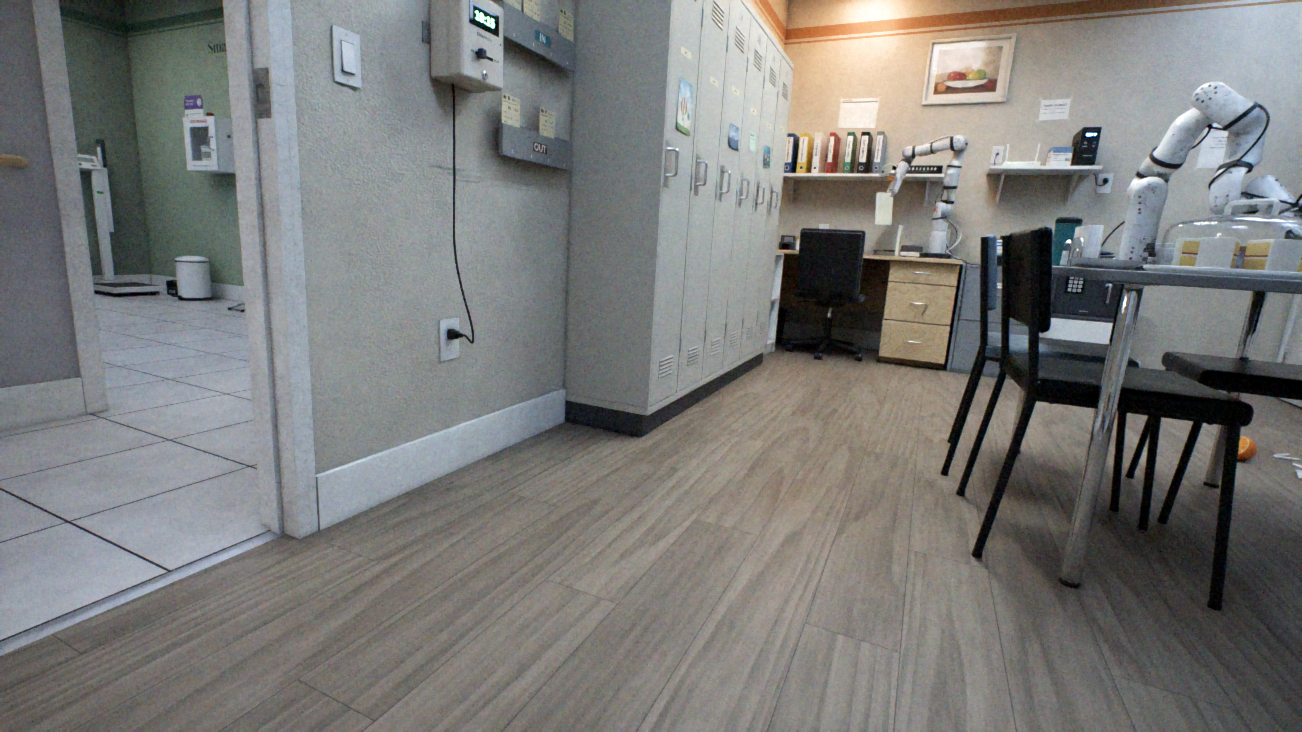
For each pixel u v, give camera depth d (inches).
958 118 169.34
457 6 60.17
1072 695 41.37
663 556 56.59
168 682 37.92
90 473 67.32
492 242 75.50
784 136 141.48
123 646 40.84
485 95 70.92
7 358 78.63
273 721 35.43
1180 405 52.02
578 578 52.13
